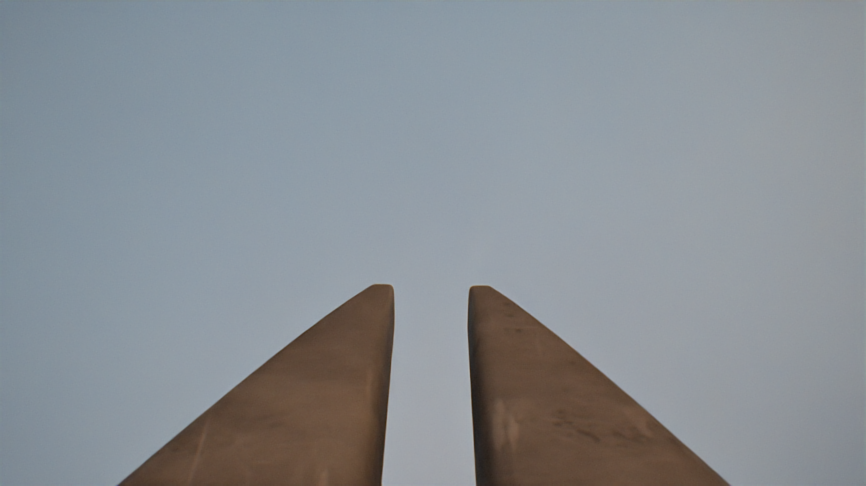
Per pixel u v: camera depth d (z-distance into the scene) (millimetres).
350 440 101
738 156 526
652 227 489
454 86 531
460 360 430
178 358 414
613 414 106
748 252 487
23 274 429
